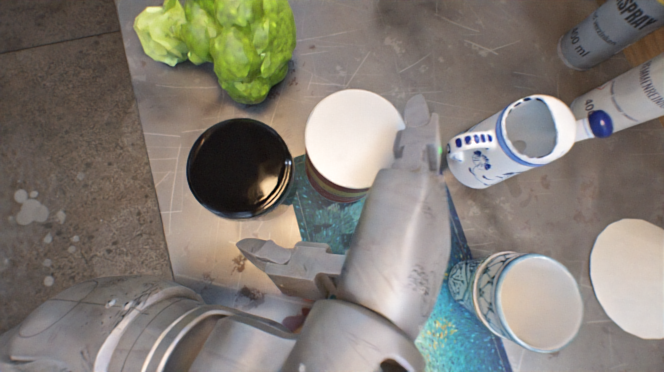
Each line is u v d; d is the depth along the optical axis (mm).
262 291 319
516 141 348
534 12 438
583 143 400
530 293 287
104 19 1315
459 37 414
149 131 341
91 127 1213
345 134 257
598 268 357
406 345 116
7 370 162
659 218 389
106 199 1162
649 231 355
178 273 314
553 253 363
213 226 327
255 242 197
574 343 343
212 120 352
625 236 358
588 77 424
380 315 126
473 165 331
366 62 390
